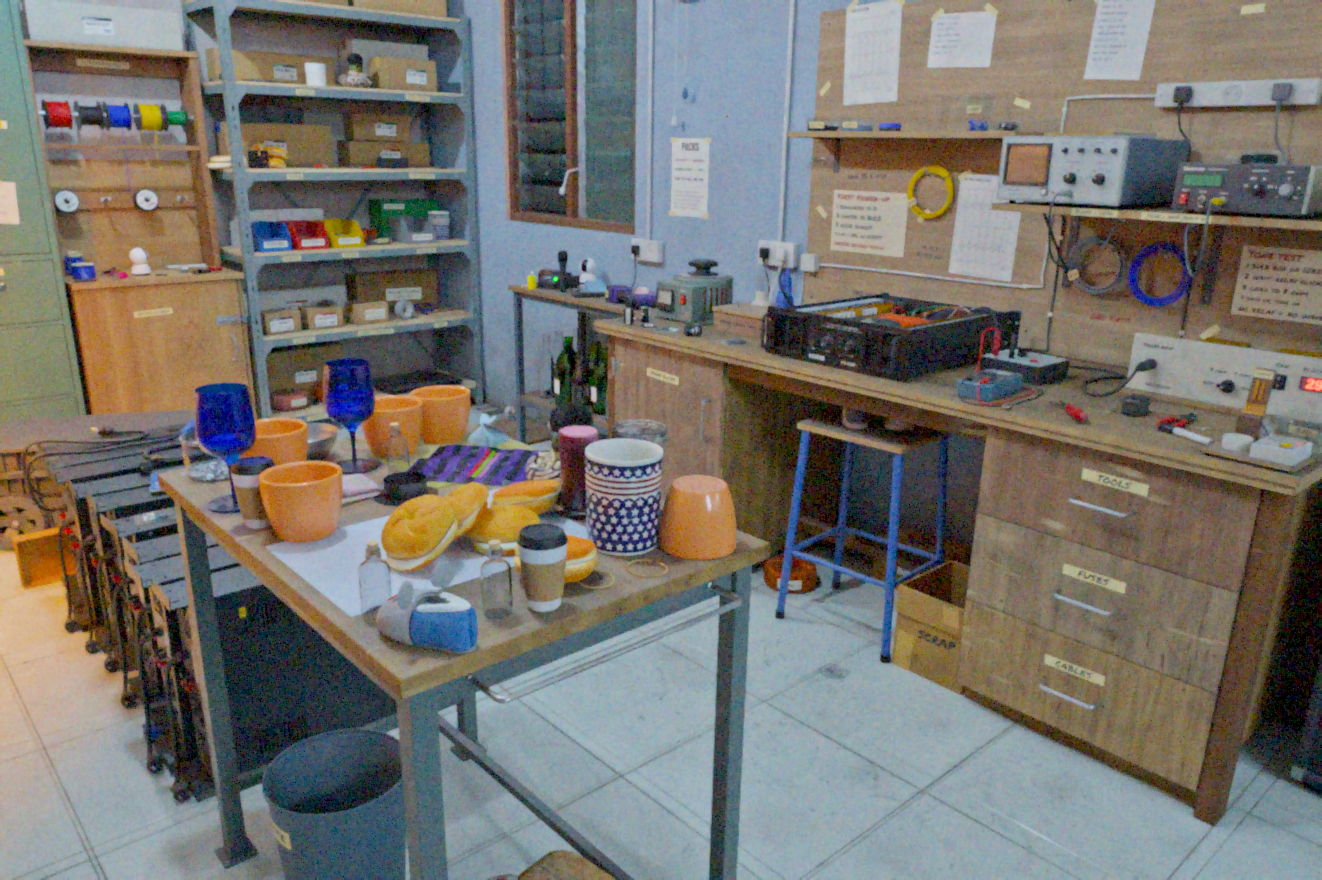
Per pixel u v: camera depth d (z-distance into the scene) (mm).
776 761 2351
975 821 2153
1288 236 2432
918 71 3108
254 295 4530
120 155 4448
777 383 2884
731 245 3890
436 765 1187
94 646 2777
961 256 3117
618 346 3391
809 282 3604
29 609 3037
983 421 2341
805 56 3448
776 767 2328
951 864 2021
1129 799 2236
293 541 1463
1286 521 1942
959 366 2780
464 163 5252
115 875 1947
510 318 5201
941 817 2163
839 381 2641
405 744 1172
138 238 4552
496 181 5055
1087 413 2297
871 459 3567
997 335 2627
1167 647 2142
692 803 2194
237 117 4299
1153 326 2716
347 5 4538
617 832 2097
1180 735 2158
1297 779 2268
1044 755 2394
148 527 2446
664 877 1970
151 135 4513
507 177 5001
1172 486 2069
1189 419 2229
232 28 4637
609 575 1377
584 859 1721
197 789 2166
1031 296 2967
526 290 4279
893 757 2375
